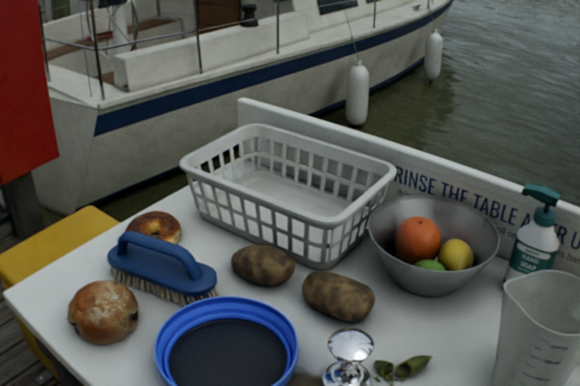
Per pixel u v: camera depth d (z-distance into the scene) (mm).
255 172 1046
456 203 846
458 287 755
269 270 759
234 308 725
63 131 3625
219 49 4099
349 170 973
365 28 5403
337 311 701
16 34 1459
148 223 882
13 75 1506
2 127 1535
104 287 684
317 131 981
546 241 694
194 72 3969
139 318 724
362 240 891
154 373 639
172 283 732
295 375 644
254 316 722
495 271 817
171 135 4038
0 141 1545
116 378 626
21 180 1797
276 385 592
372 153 926
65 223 1633
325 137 976
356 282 727
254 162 1042
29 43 1513
